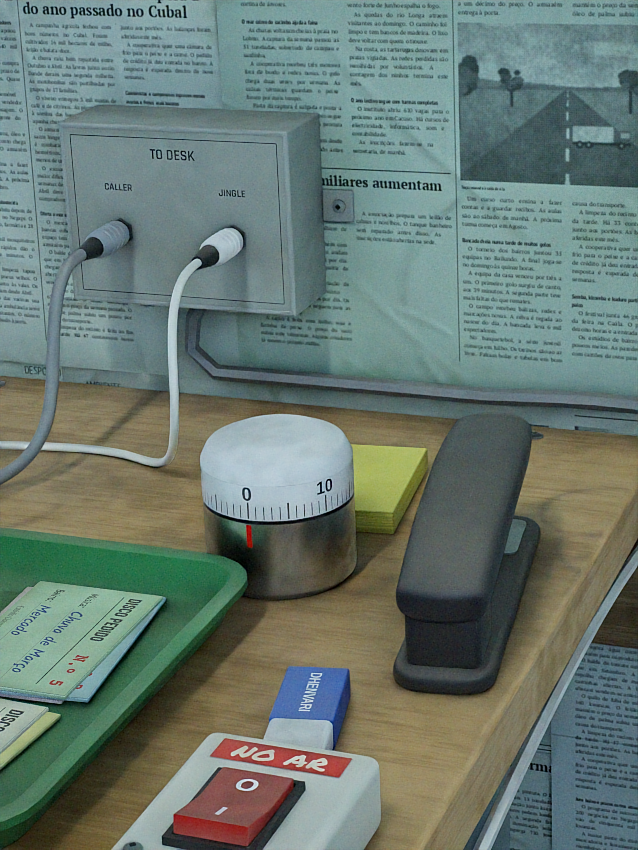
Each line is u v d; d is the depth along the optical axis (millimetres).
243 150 922
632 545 889
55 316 902
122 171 950
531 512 863
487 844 680
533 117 909
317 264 962
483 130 919
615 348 932
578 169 910
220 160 929
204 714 707
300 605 786
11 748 679
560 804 1032
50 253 1029
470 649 710
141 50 971
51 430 984
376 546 836
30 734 687
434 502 744
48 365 902
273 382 996
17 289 1044
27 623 763
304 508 777
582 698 1005
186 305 962
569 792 1027
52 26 984
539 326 942
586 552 822
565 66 896
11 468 903
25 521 877
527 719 736
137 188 950
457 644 710
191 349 1005
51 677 720
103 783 665
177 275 959
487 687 712
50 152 1009
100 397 1026
